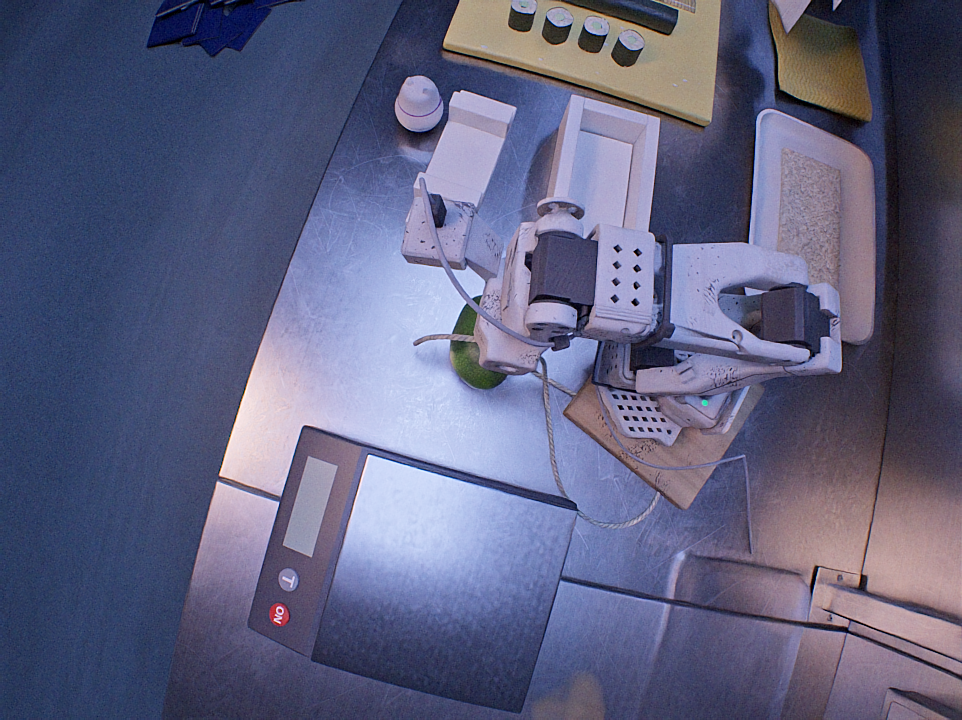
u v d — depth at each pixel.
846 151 0.575
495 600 0.408
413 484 0.418
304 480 0.438
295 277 0.503
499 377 0.457
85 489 1.224
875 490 0.517
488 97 0.553
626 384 0.393
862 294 0.545
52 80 1.406
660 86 0.558
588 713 0.457
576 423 0.493
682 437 0.490
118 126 1.396
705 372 0.325
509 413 0.499
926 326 0.501
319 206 0.517
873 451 0.524
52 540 1.191
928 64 0.549
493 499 0.421
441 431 0.491
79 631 1.158
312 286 0.503
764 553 0.496
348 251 0.512
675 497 0.480
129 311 1.312
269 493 0.469
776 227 0.556
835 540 0.504
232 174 1.398
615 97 0.567
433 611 0.403
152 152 1.390
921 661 0.385
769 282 0.266
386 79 0.547
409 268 0.514
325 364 0.492
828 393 0.530
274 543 0.431
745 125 0.578
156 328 1.311
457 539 0.414
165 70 1.438
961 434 0.421
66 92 1.402
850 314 0.547
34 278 1.300
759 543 0.497
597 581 0.480
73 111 1.393
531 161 0.544
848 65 0.602
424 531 0.413
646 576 0.484
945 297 0.480
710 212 0.552
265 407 0.481
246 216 1.381
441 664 0.396
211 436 1.280
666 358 0.366
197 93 1.432
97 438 1.250
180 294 1.331
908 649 0.402
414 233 0.288
